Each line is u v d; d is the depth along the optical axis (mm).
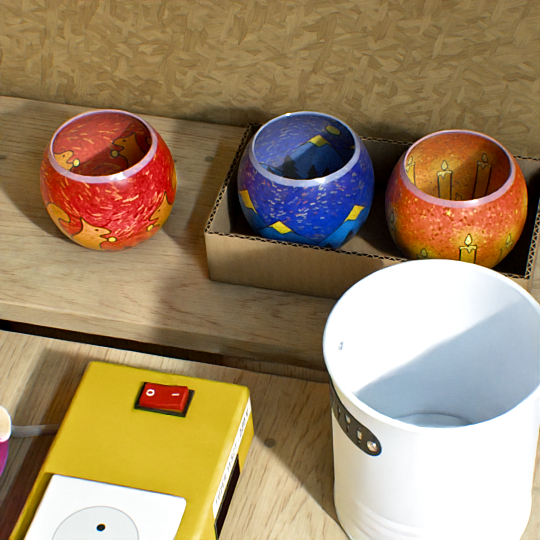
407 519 827
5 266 1069
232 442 884
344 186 994
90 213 1017
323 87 1120
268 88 1135
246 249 1012
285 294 1035
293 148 1075
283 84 1128
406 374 914
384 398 924
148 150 1090
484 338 875
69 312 1035
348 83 1111
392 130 1134
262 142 1055
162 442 882
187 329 1016
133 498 843
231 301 1033
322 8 1066
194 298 1037
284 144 1070
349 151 1061
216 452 875
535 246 986
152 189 1024
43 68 1182
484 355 886
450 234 972
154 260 1066
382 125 1133
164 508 837
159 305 1034
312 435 945
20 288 1053
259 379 980
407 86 1099
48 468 873
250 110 1157
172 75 1151
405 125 1127
